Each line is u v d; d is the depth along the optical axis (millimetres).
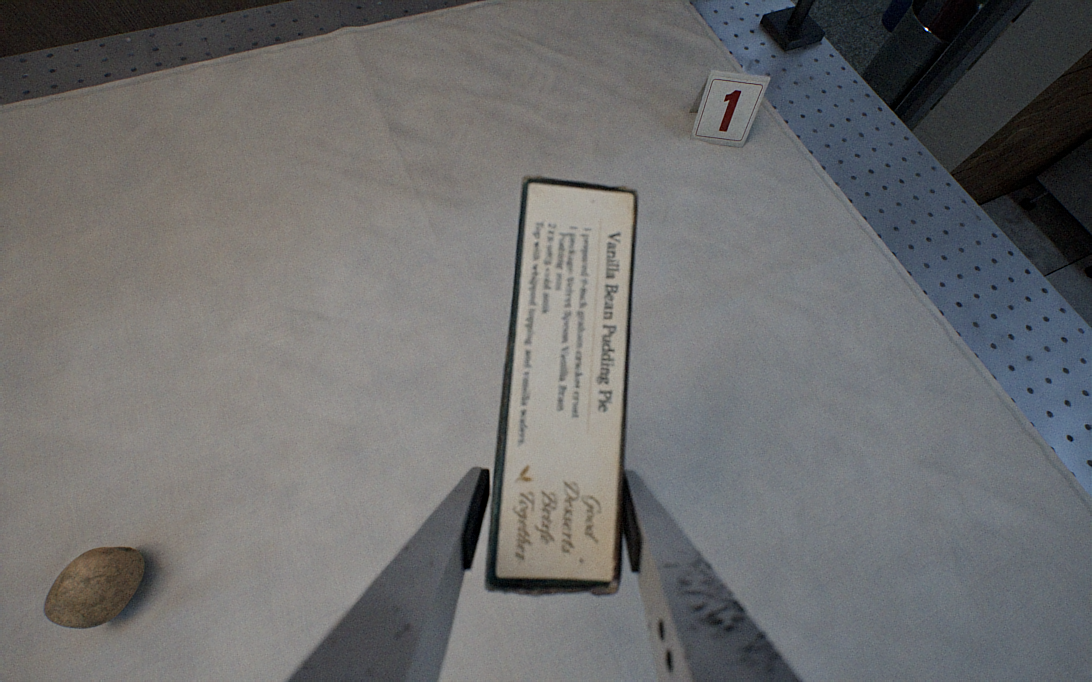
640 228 483
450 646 335
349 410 392
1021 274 498
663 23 605
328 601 340
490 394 406
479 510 123
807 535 382
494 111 528
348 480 372
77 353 393
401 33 563
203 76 516
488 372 413
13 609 324
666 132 535
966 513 398
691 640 77
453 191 483
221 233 445
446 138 508
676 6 620
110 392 383
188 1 531
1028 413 438
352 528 358
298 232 452
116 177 460
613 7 610
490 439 392
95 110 488
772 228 495
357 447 379
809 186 521
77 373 387
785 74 587
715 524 380
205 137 485
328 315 422
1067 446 429
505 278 450
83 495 354
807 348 445
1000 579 380
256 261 437
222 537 350
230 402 387
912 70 1249
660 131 535
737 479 394
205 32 541
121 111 490
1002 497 405
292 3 570
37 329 398
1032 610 373
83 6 498
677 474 392
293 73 527
